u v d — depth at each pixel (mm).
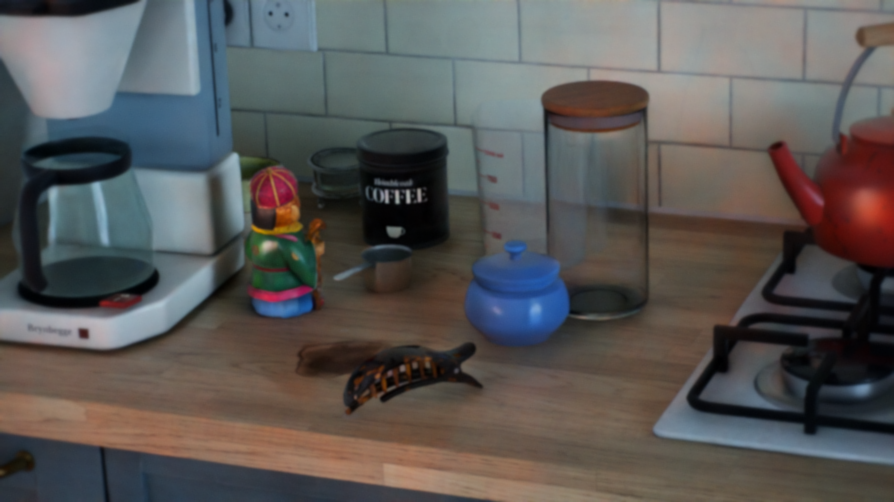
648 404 1905
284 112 2496
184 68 2106
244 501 1987
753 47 2273
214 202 2172
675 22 2295
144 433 1942
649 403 1907
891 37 2038
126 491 2021
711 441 1824
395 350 1914
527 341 2028
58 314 2057
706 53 2293
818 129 2276
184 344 2072
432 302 2148
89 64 2005
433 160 2264
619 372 1972
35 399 1974
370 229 2296
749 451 1811
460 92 2409
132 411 1939
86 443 1969
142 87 2127
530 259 2036
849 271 2156
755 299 2107
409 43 2412
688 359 1993
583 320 2090
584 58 2344
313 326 2102
